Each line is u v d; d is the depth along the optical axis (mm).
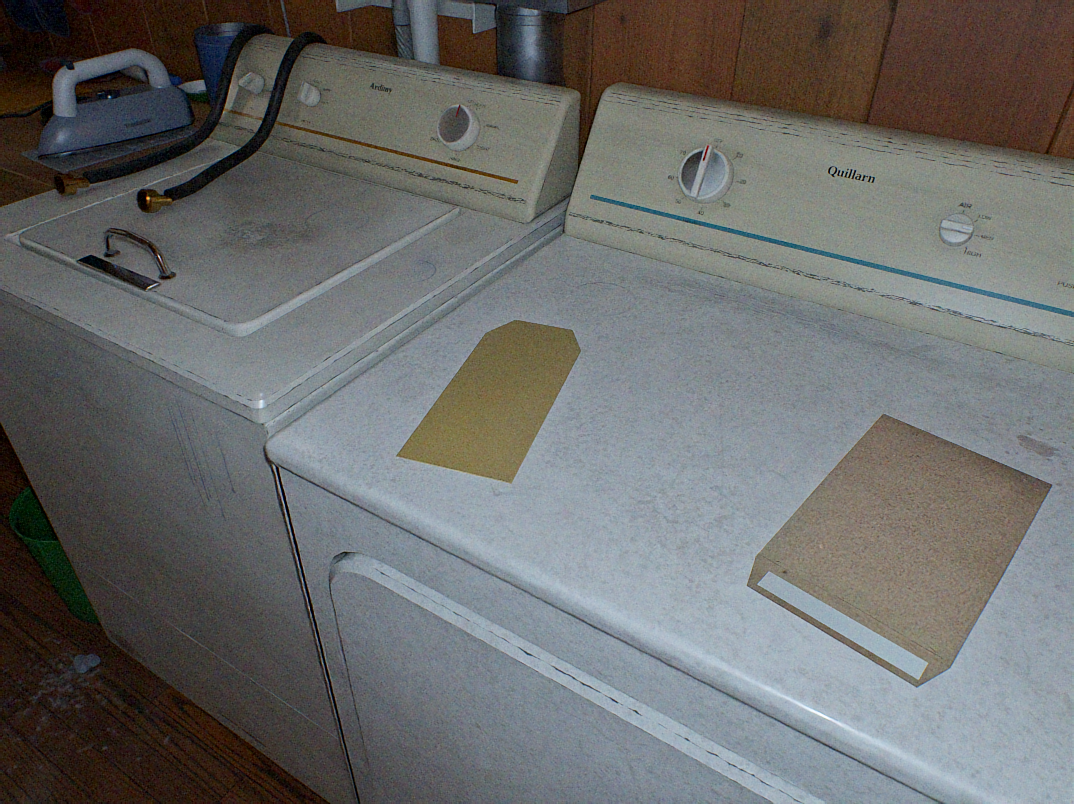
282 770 1412
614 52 1240
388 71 1219
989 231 847
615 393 787
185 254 1018
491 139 1130
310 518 763
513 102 1119
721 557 613
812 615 568
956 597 582
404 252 1037
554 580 595
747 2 1101
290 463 714
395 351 847
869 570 601
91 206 1140
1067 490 678
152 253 950
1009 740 493
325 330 878
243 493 897
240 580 1035
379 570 729
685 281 979
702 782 605
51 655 1600
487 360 830
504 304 929
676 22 1166
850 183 909
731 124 971
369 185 1214
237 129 1352
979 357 846
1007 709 510
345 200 1166
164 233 1069
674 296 948
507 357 835
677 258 1010
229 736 1463
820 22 1064
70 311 907
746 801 586
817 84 1105
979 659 540
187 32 1748
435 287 964
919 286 877
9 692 1532
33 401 1119
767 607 574
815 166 927
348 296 941
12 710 1501
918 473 692
